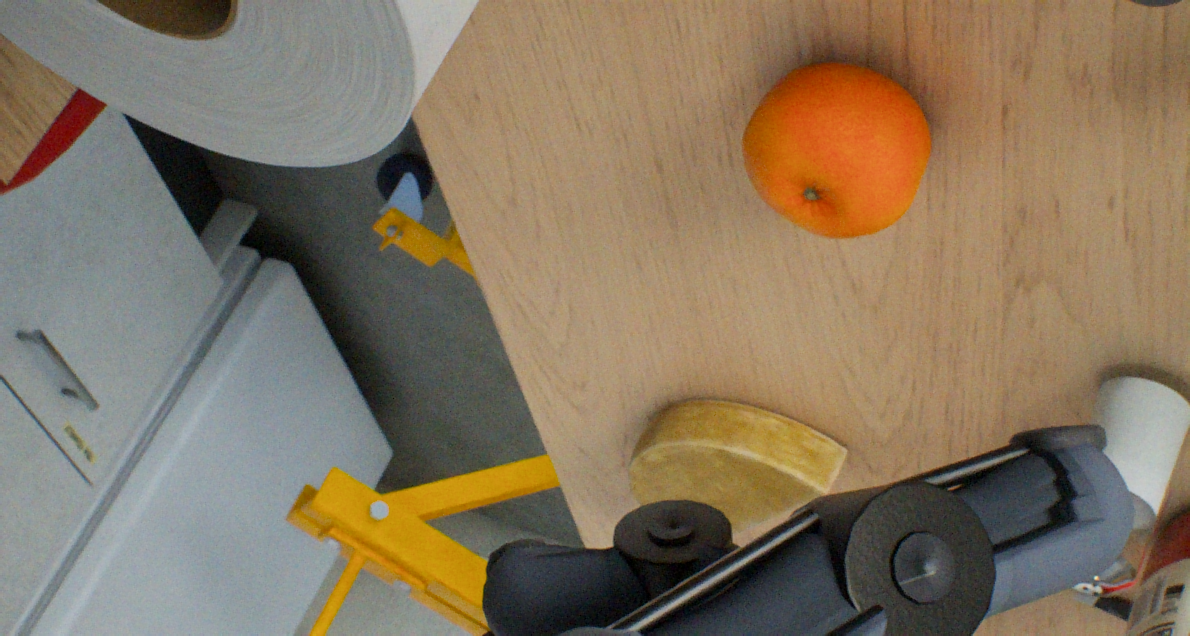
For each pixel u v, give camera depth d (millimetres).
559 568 180
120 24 331
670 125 700
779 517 948
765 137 614
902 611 147
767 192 629
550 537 3201
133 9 331
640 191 747
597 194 763
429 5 300
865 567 146
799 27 622
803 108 606
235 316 2581
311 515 2109
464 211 821
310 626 3190
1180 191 610
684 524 183
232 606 2700
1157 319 674
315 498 2078
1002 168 639
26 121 883
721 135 692
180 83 340
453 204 820
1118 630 894
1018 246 672
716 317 806
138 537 2435
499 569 182
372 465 2995
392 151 2330
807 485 841
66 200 2211
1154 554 783
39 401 2257
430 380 2864
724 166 708
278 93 329
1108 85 583
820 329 778
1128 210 630
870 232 628
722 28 639
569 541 3181
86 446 2365
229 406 2559
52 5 335
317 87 321
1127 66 572
